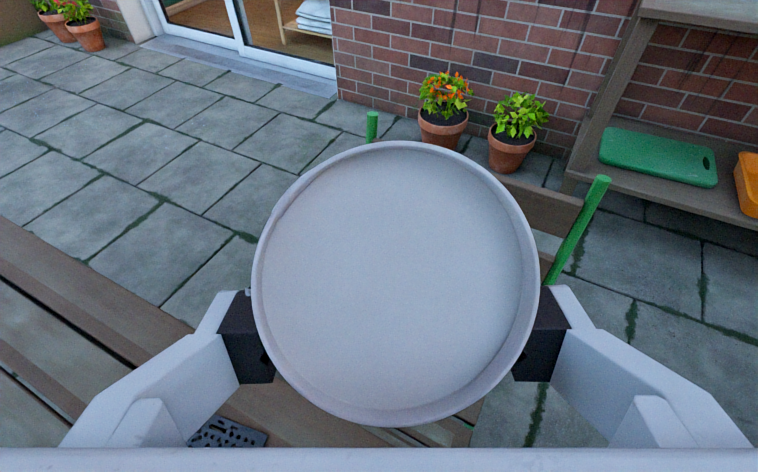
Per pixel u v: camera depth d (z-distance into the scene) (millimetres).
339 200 79
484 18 1708
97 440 63
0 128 2266
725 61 1416
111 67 2774
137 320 575
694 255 1565
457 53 1871
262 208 1785
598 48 1579
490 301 84
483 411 1179
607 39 1543
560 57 1668
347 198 79
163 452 54
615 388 74
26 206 1819
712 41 1396
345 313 81
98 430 64
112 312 585
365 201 79
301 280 80
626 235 1641
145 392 71
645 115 1661
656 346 1310
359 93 2317
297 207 78
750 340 1317
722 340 1321
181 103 2425
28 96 2513
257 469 51
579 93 1729
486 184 80
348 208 79
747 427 1138
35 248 672
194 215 1762
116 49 2978
